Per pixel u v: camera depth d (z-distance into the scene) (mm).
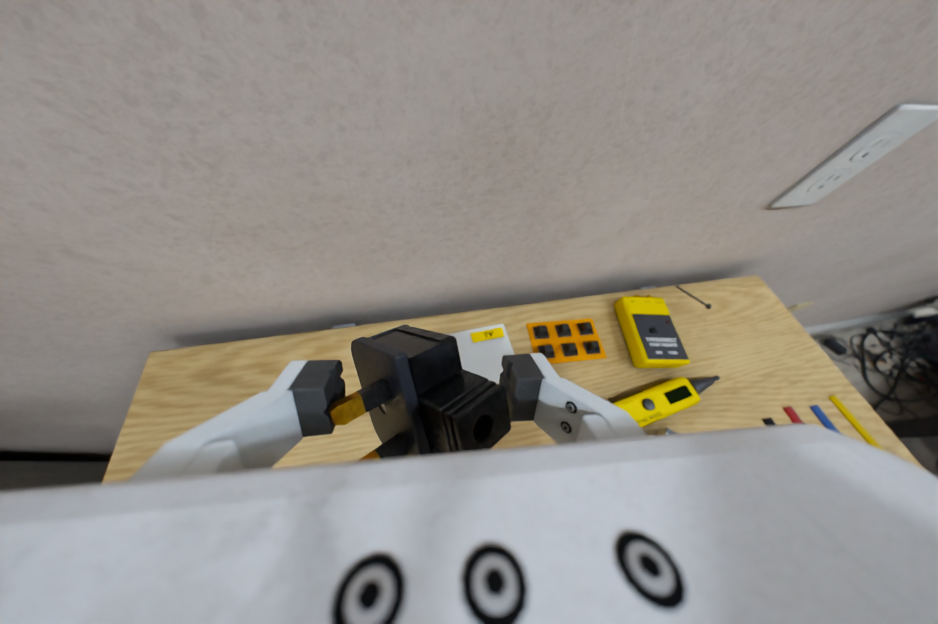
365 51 146
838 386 394
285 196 207
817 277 644
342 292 324
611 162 241
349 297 335
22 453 581
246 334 360
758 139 252
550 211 278
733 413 355
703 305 440
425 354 87
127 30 124
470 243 295
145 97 144
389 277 317
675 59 180
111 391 421
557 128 204
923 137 296
